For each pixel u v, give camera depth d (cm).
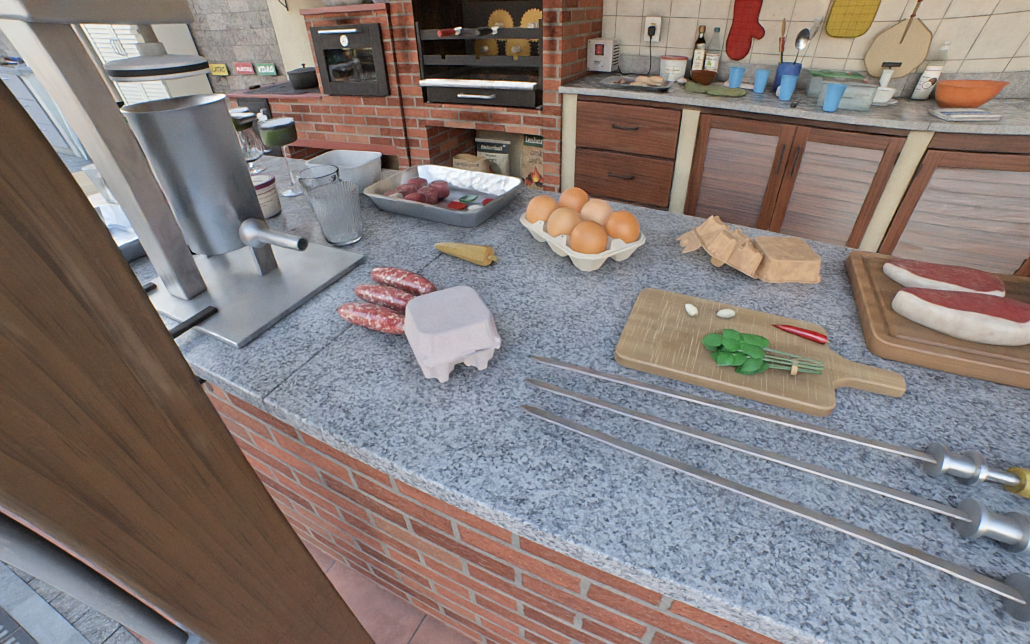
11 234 25.2
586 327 62.7
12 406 27.1
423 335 50.6
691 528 39.1
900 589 33.8
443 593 87.9
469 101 245.4
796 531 38.1
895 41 192.7
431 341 50.6
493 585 72.5
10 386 26.8
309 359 58.8
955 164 166.7
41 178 25.7
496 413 50.7
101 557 33.9
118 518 34.2
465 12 264.8
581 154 235.8
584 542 38.5
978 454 39.9
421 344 51.4
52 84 51.1
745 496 41.3
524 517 40.6
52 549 36.0
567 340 60.5
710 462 44.6
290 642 57.1
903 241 189.8
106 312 30.2
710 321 60.5
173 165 61.4
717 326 59.6
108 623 112.2
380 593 118.6
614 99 214.3
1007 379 50.9
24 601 117.5
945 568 33.3
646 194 232.4
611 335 61.2
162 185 64.2
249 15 350.0
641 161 223.9
